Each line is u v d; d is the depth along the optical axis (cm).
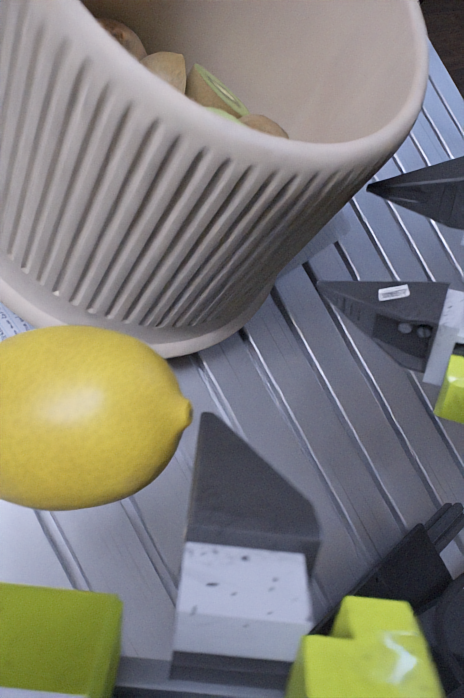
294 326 49.2
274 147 20.0
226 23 37.7
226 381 44.0
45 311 33.7
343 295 23.7
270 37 36.8
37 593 7.6
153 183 21.5
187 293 30.1
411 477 50.1
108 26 34.3
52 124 21.0
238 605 8.5
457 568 49.4
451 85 73.6
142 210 23.3
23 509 34.4
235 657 9.0
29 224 27.2
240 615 8.3
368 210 58.2
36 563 33.9
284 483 11.3
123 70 18.0
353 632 8.3
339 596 43.0
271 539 9.4
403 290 22.4
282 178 21.1
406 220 60.7
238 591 8.7
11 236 29.3
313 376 48.2
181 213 22.8
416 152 65.4
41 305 33.3
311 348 49.1
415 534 45.1
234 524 9.5
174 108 18.5
